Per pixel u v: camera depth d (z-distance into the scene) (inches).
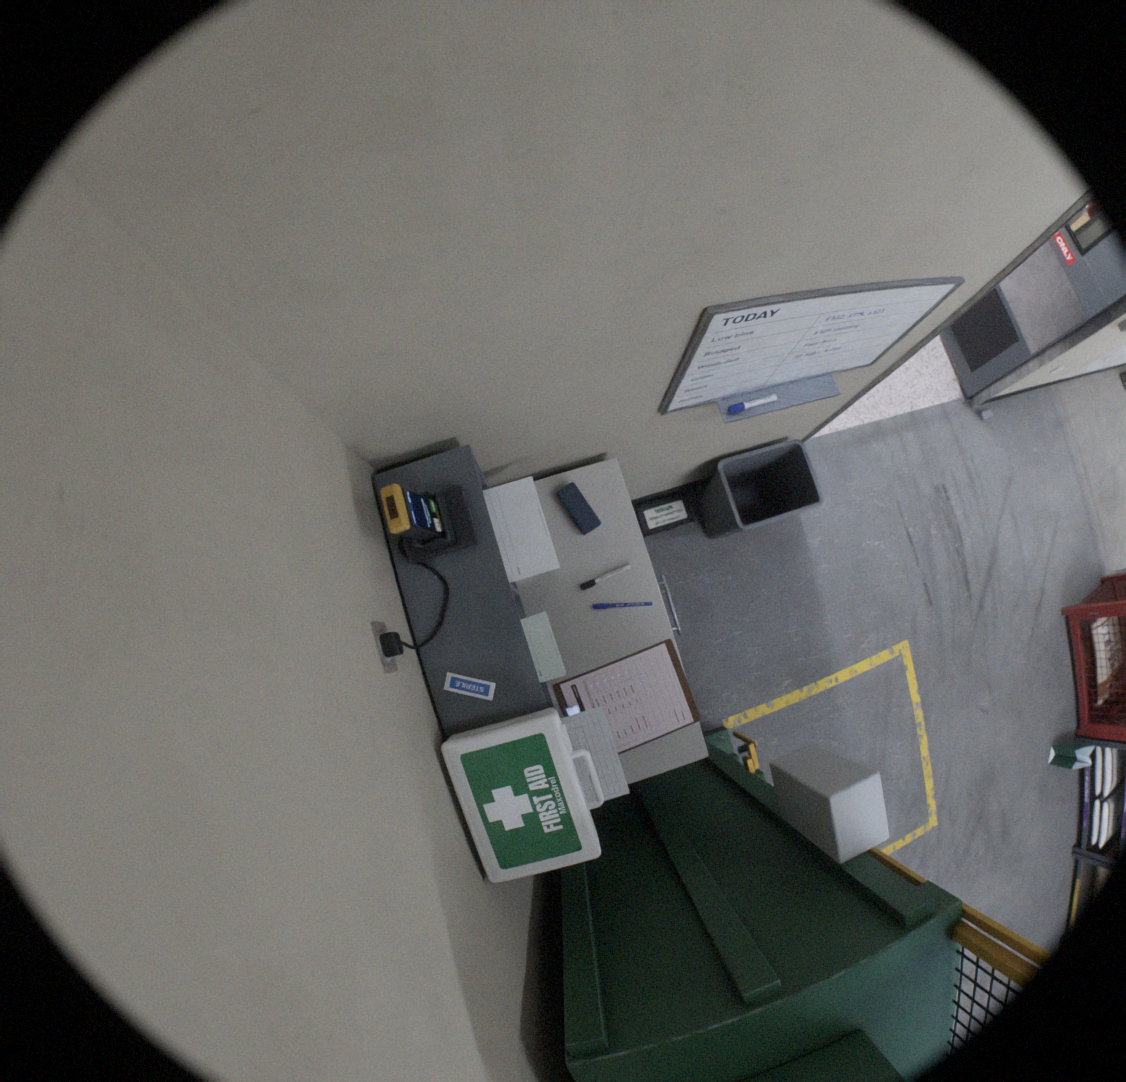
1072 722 90.80
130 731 9.95
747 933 31.18
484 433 44.47
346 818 19.89
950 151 18.38
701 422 59.58
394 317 25.11
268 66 9.50
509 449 50.22
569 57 12.71
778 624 94.50
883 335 44.34
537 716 37.00
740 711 92.56
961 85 13.21
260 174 13.51
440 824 31.43
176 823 10.25
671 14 11.19
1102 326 55.10
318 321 23.07
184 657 13.33
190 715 12.70
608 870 52.31
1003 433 99.87
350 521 34.00
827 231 26.21
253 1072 7.27
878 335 44.09
